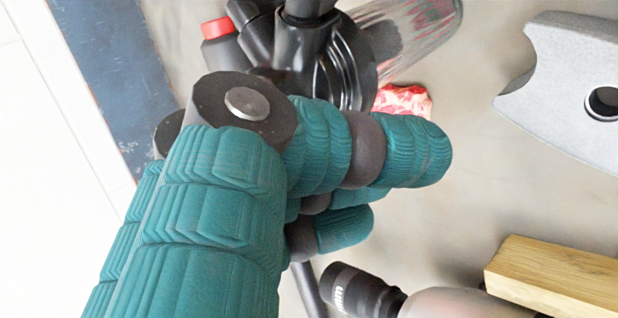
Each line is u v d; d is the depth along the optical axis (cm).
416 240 29.1
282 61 12.7
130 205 5.6
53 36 43.9
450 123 22.2
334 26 12.5
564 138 16.1
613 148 15.1
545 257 20.4
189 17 37.8
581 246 20.0
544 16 15.3
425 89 22.2
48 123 45.3
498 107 17.5
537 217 21.0
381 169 5.9
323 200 9.0
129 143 46.9
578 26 14.4
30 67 43.1
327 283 31.1
